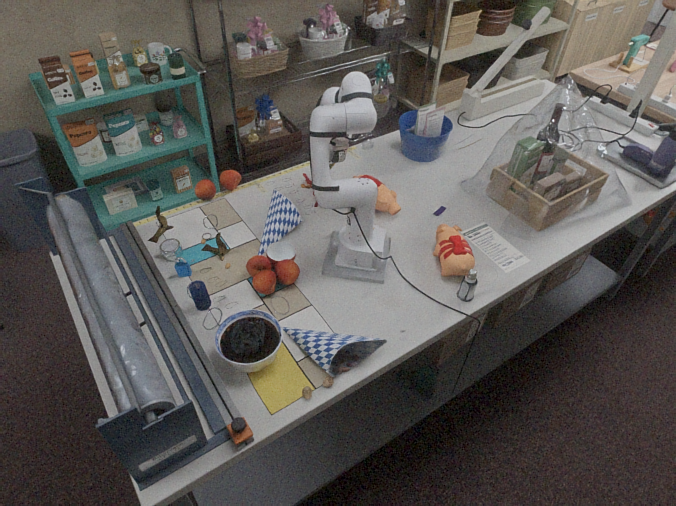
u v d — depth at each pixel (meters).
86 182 2.969
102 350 1.020
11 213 2.534
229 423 1.107
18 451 1.938
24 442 1.965
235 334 1.204
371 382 1.994
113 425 0.849
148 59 2.621
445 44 3.366
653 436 2.076
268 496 1.665
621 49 4.833
